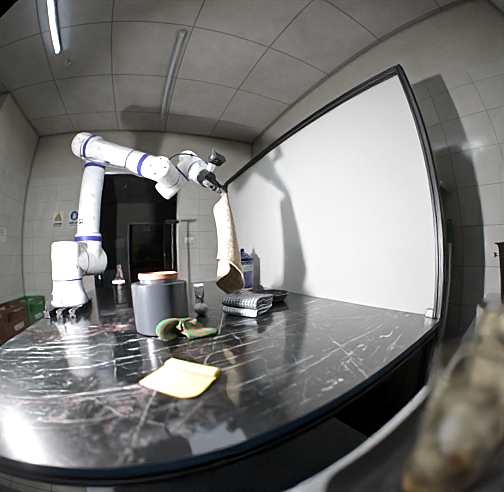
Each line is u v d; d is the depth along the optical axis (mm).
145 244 6768
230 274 918
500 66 342
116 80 1150
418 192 633
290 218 1283
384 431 169
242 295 853
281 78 1522
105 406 221
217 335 586
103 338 487
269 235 1492
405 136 633
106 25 548
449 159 823
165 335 523
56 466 81
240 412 260
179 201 2389
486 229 706
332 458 644
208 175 873
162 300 557
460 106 670
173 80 1383
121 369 343
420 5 451
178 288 598
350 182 892
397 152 677
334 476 110
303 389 316
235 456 211
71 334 470
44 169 1481
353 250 910
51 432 124
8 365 202
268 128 2430
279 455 693
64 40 458
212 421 236
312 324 665
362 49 1059
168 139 2266
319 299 1050
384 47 926
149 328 545
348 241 931
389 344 451
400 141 656
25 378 198
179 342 521
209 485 508
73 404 198
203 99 1749
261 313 794
